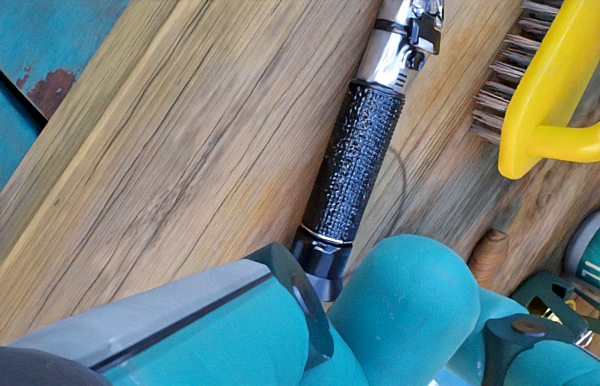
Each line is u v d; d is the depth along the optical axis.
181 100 0.207
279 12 0.217
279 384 0.052
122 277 0.224
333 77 0.250
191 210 0.232
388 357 0.086
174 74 0.201
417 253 0.087
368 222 0.314
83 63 0.248
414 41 0.227
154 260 0.231
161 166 0.214
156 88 0.199
